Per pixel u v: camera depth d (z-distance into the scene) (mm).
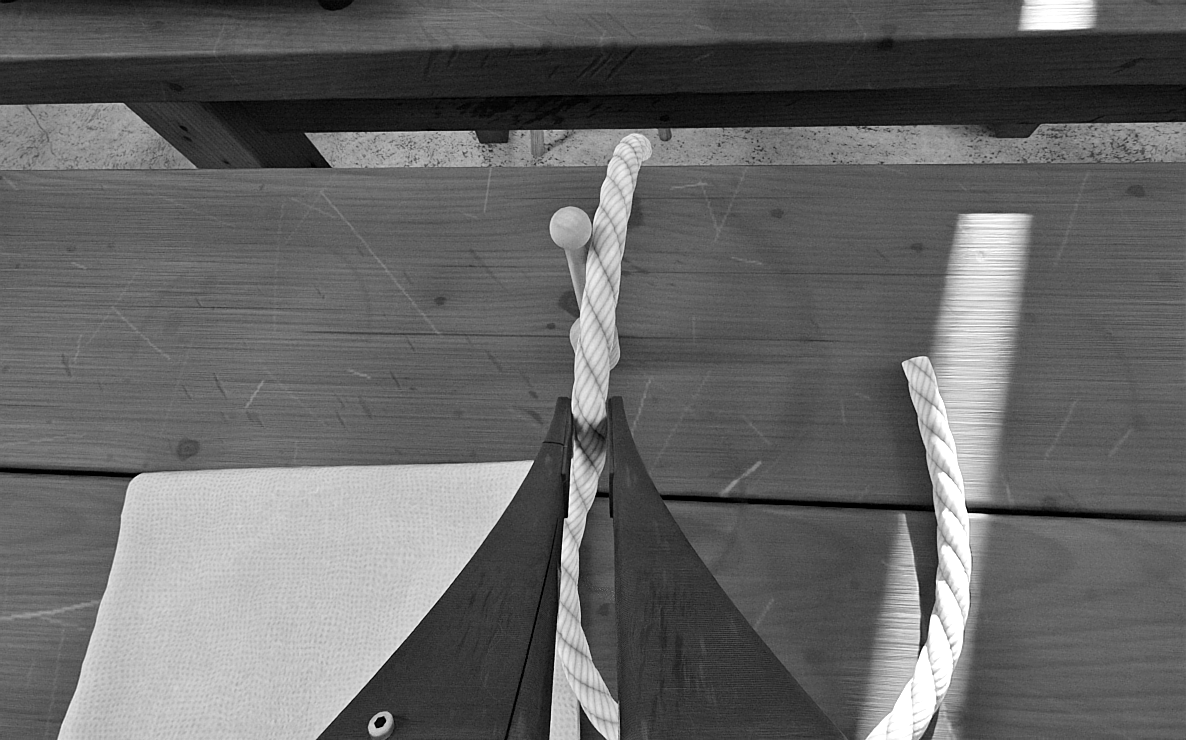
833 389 247
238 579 231
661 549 120
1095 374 241
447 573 226
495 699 91
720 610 106
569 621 194
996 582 215
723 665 96
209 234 301
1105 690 201
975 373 245
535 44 294
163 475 244
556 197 294
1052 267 260
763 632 215
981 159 1123
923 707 193
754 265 271
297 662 218
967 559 209
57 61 319
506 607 107
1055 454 231
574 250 169
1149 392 237
